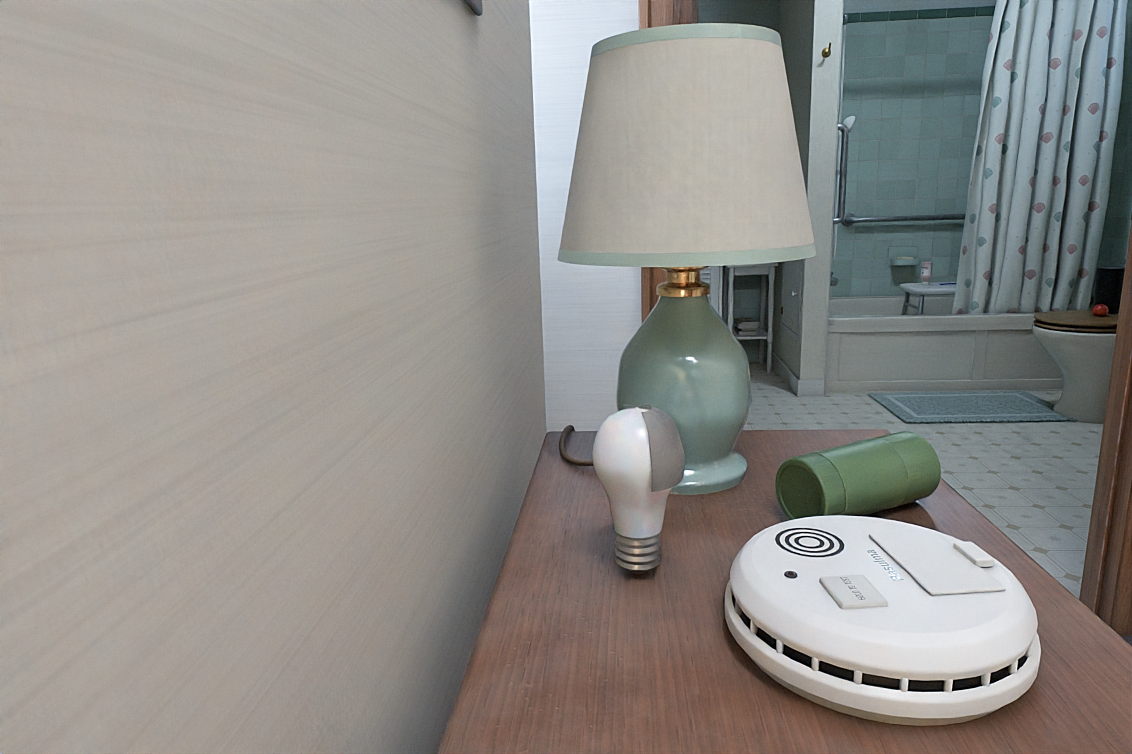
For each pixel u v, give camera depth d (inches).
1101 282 124.24
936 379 146.23
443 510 15.67
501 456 22.85
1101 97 132.05
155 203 6.21
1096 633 13.29
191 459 6.67
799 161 18.64
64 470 5.17
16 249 4.78
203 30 6.95
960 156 163.48
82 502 5.33
